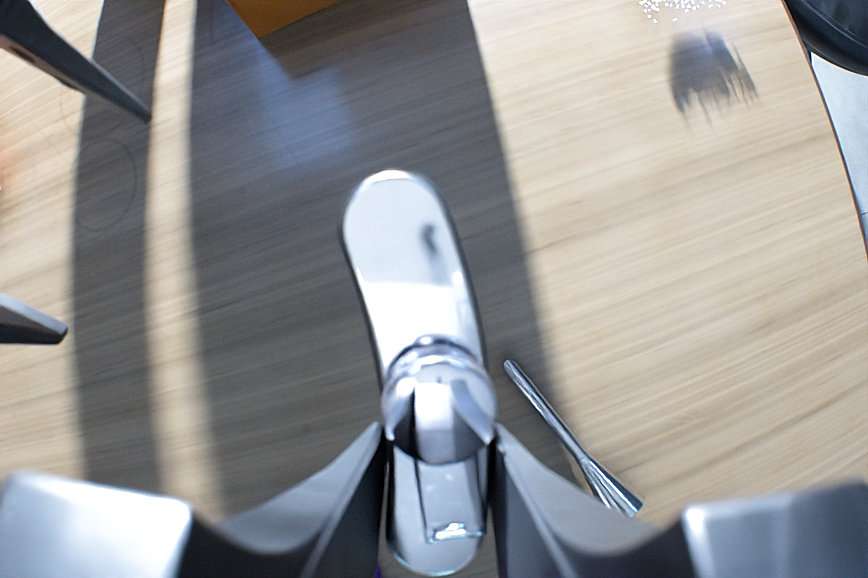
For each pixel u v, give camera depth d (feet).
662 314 1.028
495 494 0.432
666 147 1.027
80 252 1.024
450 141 1.026
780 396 1.030
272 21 0.982
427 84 1.025
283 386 1.027
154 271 1.025
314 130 1.025
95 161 1.024
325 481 0.328
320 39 1.024
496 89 1.025
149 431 1.026
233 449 1.027
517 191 1.026
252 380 1.026
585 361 1.028
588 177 1.026
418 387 0.367
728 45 1.026
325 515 0.275
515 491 0.341
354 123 1.025
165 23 1.023
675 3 0.993
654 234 1.027
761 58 1.026
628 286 1.028
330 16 1.024
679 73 1.026
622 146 1.026
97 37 1.022
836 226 1.028
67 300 1.025
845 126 3.526
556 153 1.026
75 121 1.023
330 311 1.026
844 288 1.029
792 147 1.027
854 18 1.293
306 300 1.026
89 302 1.025
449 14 1.024
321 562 0.239
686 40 1.026
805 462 1.030
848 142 3.527
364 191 0.401
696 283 1.028
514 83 1.025
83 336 1.025
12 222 1.023
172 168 1.024
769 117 1.027
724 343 1.029
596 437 1.029
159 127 1.024
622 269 1.027
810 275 1.029
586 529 0.252
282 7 0.949
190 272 1.025
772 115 1.027
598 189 1.027
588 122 1.026
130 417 1.026
